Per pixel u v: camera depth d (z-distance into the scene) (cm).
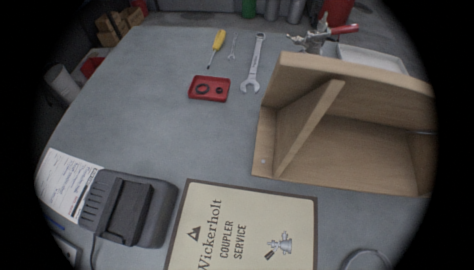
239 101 49.4
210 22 238.9
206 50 60.7
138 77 54.8
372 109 25.8
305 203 35.4
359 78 13.7
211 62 57.5
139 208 27.9
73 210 35.1
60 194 36.7
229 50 60.5
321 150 40.7
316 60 13.6
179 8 252.4
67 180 38.4
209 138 43.8
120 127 45.7
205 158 41.3
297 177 37.7
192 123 46.0
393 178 37.0
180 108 48.4
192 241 32.3
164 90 51.7
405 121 30.3
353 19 252.8
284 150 28.9
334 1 178.0
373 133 42.8
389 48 217.7
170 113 47.6
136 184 30.7
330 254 31.4
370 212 34.9
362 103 23.0
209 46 61.8
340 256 31.1
